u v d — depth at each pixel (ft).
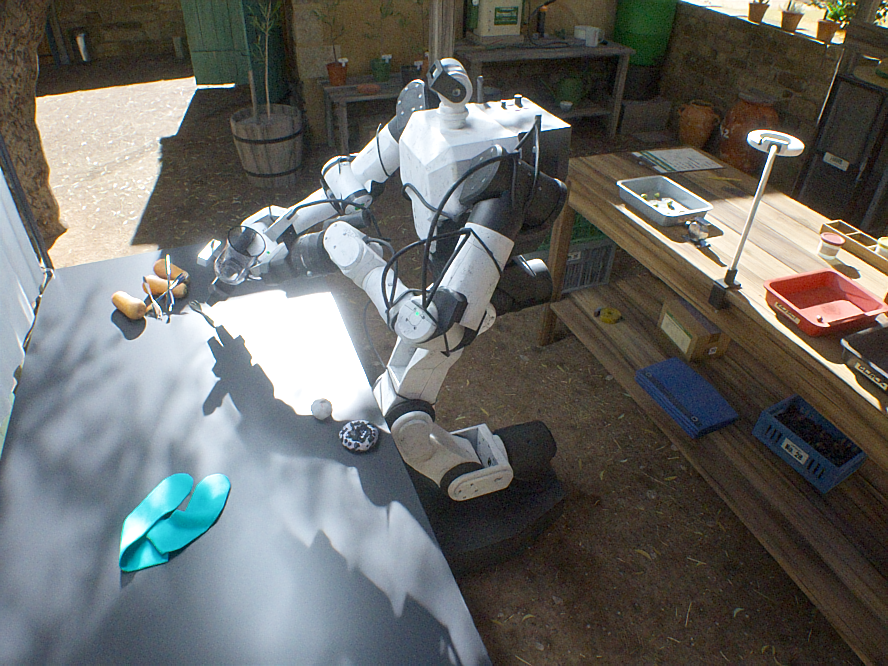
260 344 5.027
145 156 14.789
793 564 5.154
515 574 5.944
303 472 3.957
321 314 5.386
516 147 3.409
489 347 8.860
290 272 3.910
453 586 3.328
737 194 6.706
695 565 6.025
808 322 4.499
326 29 13.888
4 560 3.328
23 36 9.671
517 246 4.118
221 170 14.040
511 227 3.197
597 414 7.783
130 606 3.157
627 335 7.855
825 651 5.247
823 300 4.953
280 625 3.117
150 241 11.252
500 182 3.128
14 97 10.143
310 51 14.040
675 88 16.548
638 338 7.807
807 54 12.468
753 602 5.677
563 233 7.722
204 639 3.035
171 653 2.964
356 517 3.685
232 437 4.187
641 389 7.018
